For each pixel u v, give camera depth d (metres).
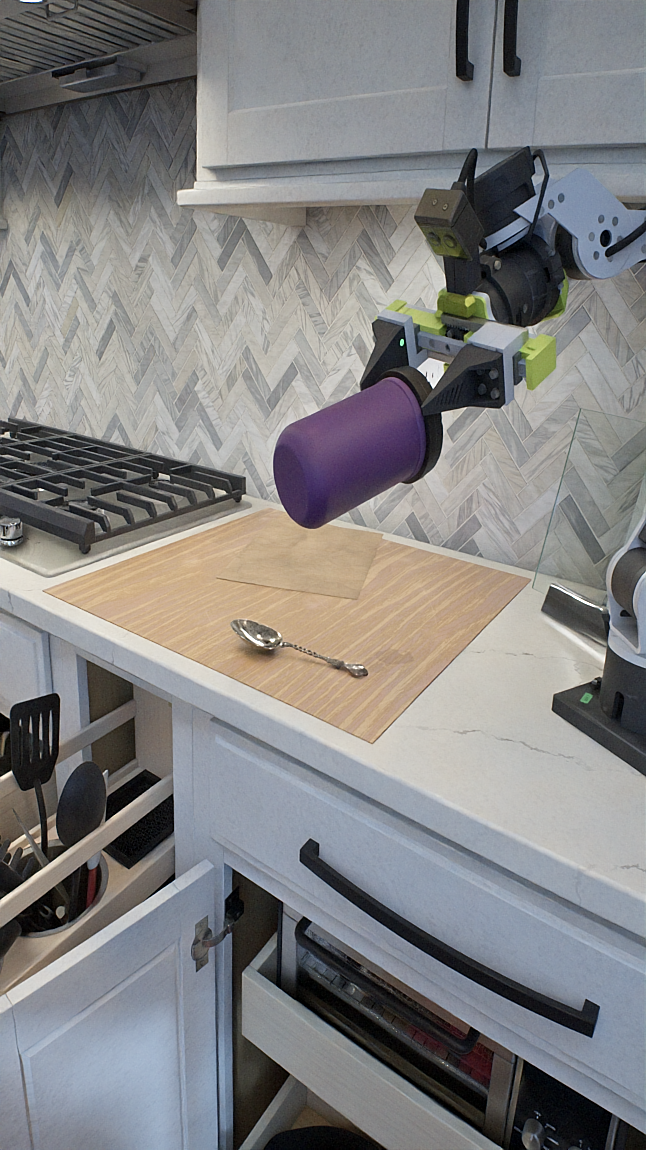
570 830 0.629
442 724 0.772
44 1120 0.779
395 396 0.564
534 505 1.195
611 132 0.747
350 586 1.110
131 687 1.187
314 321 1.382
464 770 0.700
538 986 0.658
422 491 1.313
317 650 0.909
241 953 1.092
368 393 0.565
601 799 0.671
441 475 1.284
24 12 1.186
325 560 1.213
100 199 1.668
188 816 0.960
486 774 0.696
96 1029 0.812
